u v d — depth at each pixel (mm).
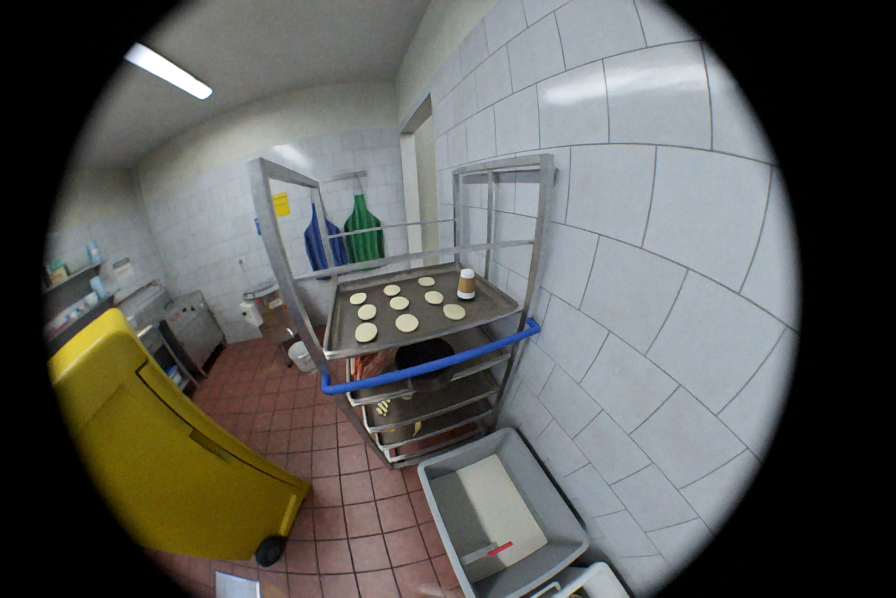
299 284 2044
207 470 307
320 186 1675
